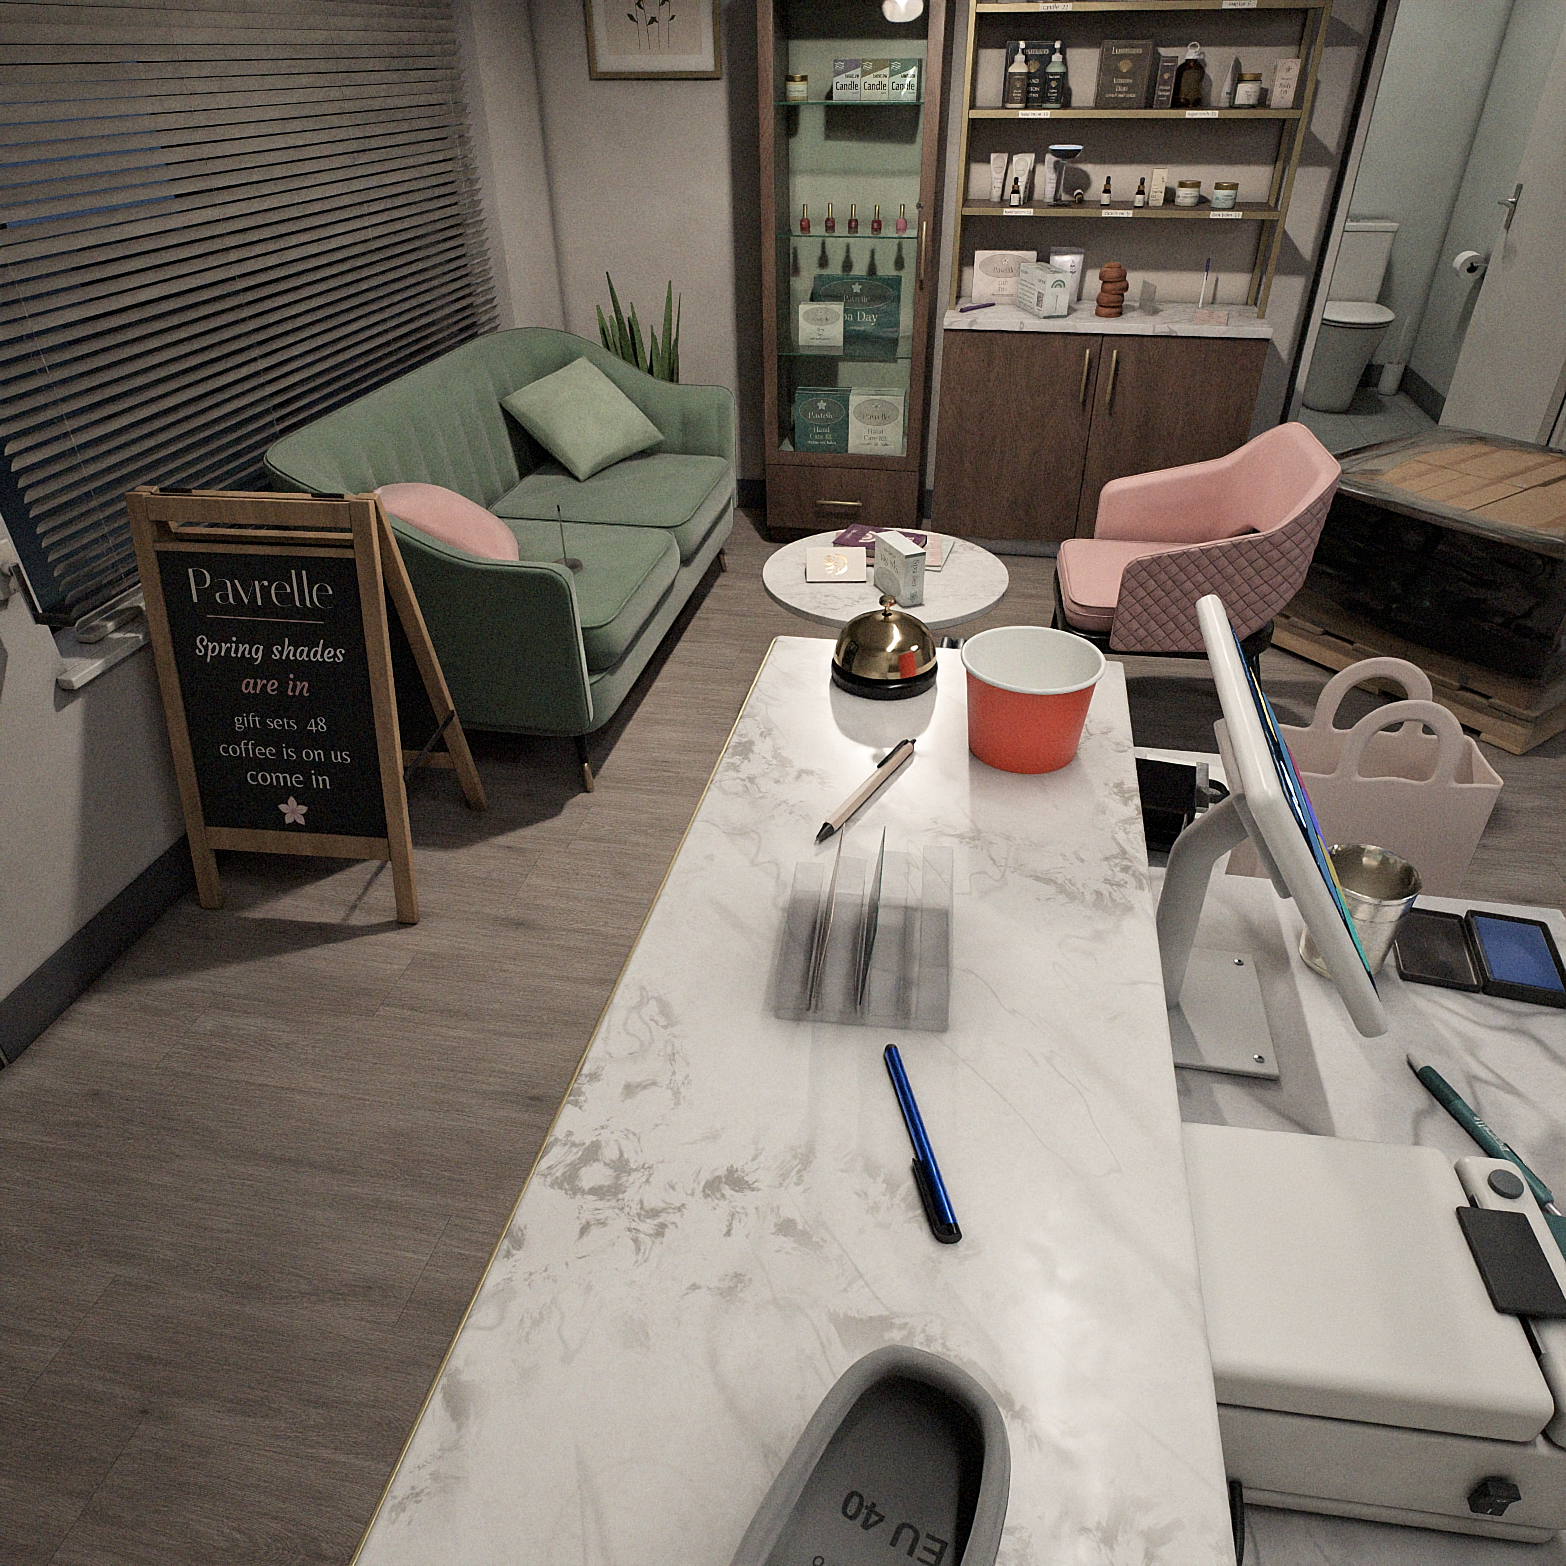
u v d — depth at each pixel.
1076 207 3.443
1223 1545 0.371
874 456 3.803
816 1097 0.530
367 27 2.847
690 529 3.140
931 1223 0.471
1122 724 0.819
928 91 3.190
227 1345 1.568
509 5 3.476
